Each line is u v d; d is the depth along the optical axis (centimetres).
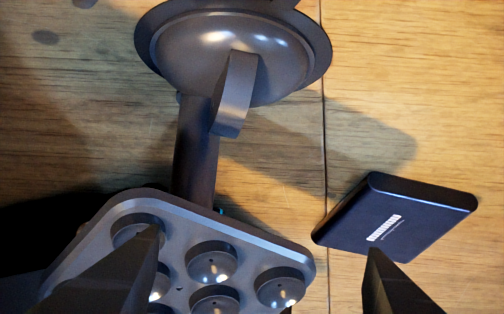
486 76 53.6
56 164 64.4
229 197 66.1
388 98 55.9
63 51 54.7
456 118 56.9
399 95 55.6
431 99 55.6
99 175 65.1
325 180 63.8
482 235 67.5
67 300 20.8
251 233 48.4
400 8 49.8
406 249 67.3
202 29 50.4
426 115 56.9
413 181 62.4
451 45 51.7
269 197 65.7
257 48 50.5
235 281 49.8
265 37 50.5
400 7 49.7
